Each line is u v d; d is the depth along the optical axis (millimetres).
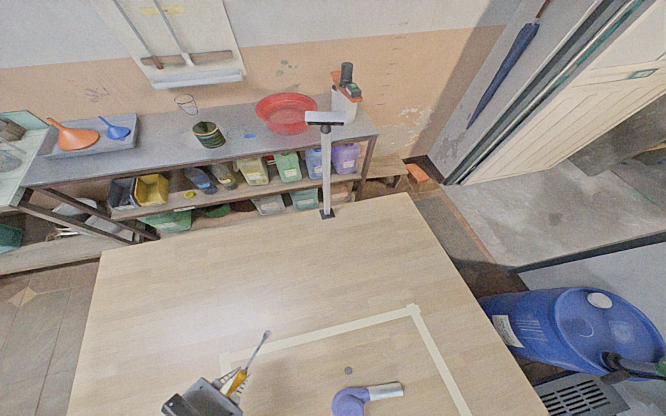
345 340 729
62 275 1538
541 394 953
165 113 1143
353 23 982
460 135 1617
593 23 873
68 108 1042
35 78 913
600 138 1912
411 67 1233
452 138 1701
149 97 1076
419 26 1052
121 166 946
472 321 762
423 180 1970
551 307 908
